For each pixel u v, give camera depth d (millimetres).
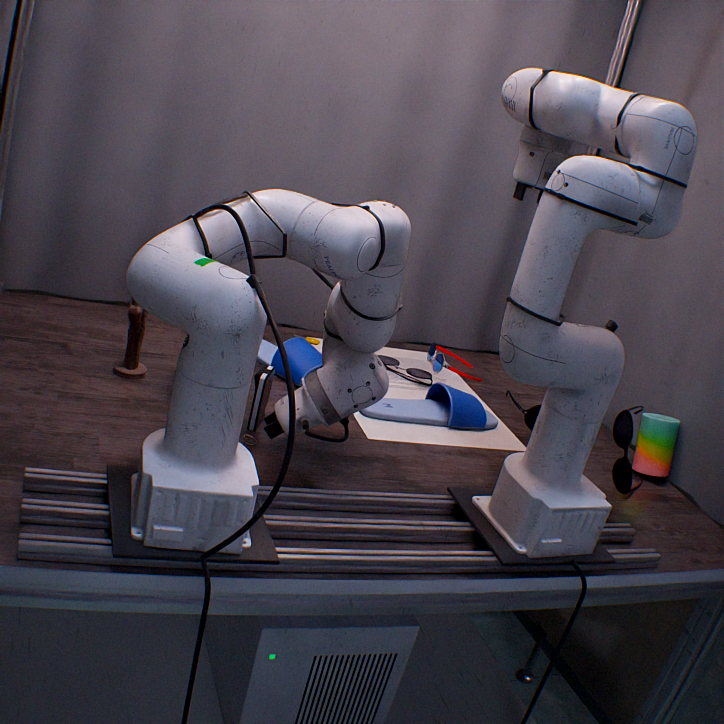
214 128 1455
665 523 1229
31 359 1200
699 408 1354
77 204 1434
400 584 924
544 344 907
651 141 885
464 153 1633
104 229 1467
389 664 1373
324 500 1018
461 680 1699
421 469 1204
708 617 1192
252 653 1286
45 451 972
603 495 1032
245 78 1435
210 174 1483
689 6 1479
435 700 1619
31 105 1335
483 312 1792
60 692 1365
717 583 1154
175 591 840
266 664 1283
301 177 1563
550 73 999
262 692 1306
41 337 1285
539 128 1026
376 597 934
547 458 1005
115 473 924
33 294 1453
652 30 1573
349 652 1330
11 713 1281
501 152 1664
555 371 930
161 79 1405
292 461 1125
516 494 1008
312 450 1172
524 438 1417
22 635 1468
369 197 1602
